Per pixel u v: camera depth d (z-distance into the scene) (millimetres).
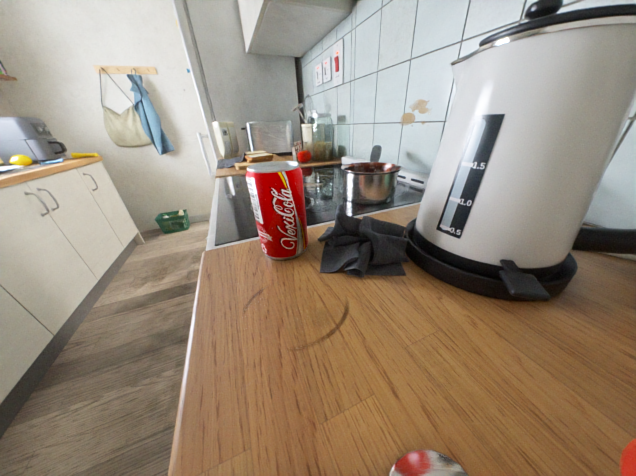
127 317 1363
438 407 129
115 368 1067
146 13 1807
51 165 1351
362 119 820
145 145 2190
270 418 128
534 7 164
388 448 114
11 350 878
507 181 173
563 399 129
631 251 171
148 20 1830
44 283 1092
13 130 1366
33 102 1772
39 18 1596
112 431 837
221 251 305
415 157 627
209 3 986
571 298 201
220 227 391
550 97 145
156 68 1985
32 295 1018
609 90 136
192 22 992
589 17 126
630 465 78
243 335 180
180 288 1598
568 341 163
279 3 660
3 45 1583
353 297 215
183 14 969
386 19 604
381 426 122
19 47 1618
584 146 150
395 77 625
